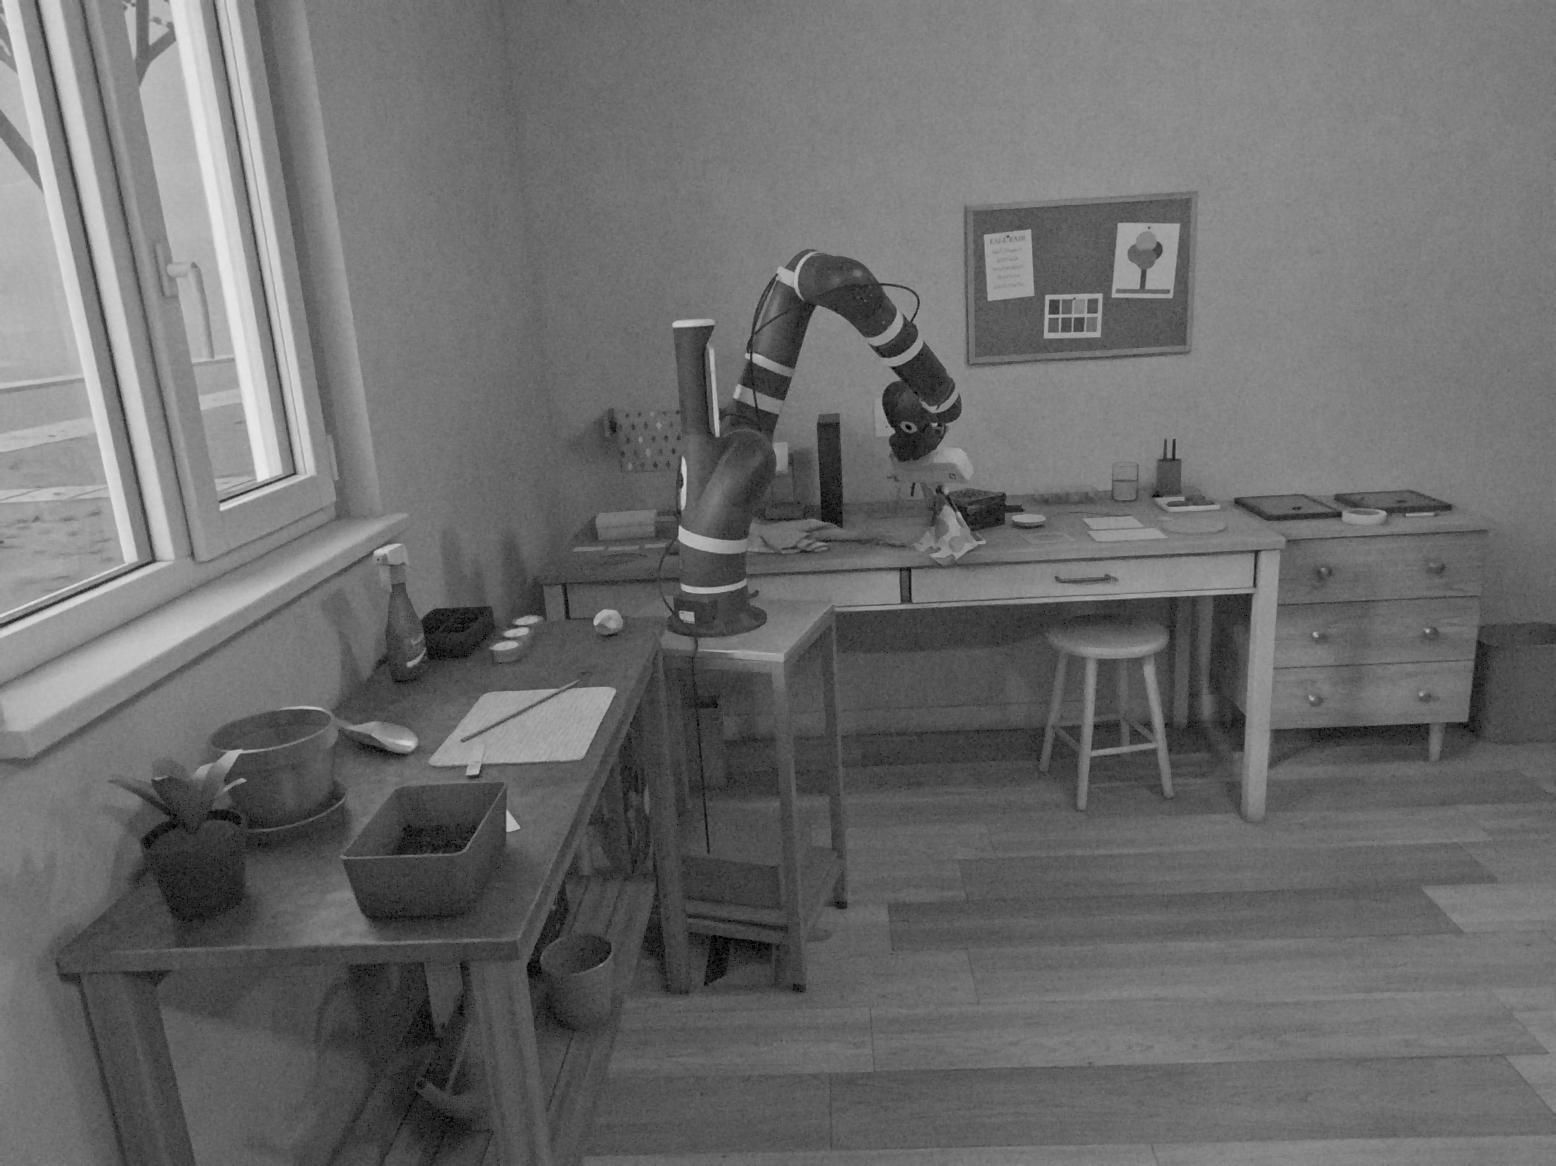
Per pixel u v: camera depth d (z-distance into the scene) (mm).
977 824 2958
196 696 1447
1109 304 3199
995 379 3279
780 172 3149
